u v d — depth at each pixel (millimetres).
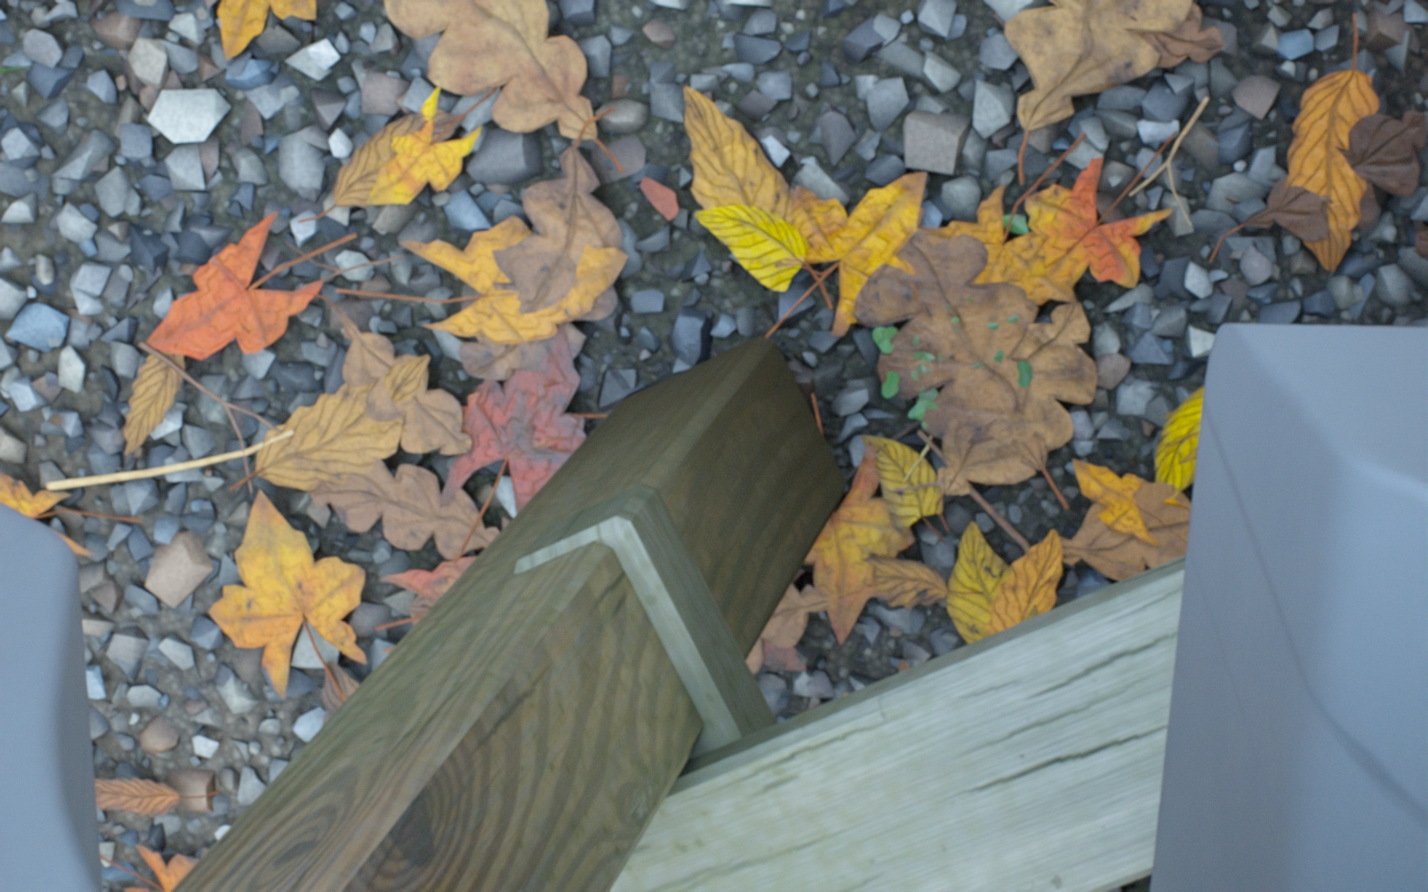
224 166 1097
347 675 1132
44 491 1136
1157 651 794
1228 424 127
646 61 1052
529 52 1049
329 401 1103
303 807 697
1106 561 1057
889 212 1038
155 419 1118
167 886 1171
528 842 714
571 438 1085
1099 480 1049
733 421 981
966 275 1037
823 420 1074
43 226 1119
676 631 844
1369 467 105
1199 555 133
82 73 1098
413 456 1110
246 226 1101
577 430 1084
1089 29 1006
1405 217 1012
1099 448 1056
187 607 1147
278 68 1080
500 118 1058
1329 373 119
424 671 780
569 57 1046
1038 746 808
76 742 90
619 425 1021
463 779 697
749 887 837
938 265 1038
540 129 1067
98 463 1134
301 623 1134
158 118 1089
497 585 847
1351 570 106
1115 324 1043
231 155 1095
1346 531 106
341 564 1119
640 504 854
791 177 1052
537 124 1056
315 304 1104
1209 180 1022
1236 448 125
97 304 1120
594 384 1087
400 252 1091
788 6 1035
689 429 948
